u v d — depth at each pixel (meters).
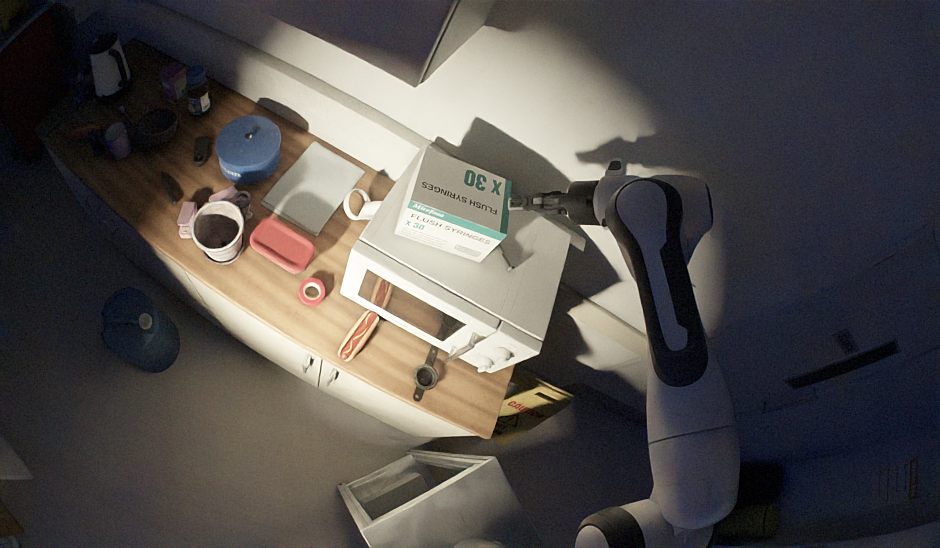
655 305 0.383
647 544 0.322
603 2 0.569
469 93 0.833
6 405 0.634
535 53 0.703
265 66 0.850
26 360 0.816
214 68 0.954
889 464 1.359
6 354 0.724
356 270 0.797
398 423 1.427
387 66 0.490
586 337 1.557
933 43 0.247
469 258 0.839
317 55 0.845
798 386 1.344
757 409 1.645
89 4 0.610
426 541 0.775
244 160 0.868
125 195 0.733
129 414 1.106
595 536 0.344
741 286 1.011
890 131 0.454
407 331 0.994
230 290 0.816
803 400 1.339
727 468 0.311
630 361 1.606
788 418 1.601
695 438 0.334
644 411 2.090
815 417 1.503
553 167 0.933
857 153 0.542
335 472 1.485
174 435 1.194
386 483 1.439
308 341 0.865
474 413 0.982
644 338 1.379
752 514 2.065
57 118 0.626
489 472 0.920
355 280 0.840
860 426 1.430
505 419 1.668
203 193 0.861
